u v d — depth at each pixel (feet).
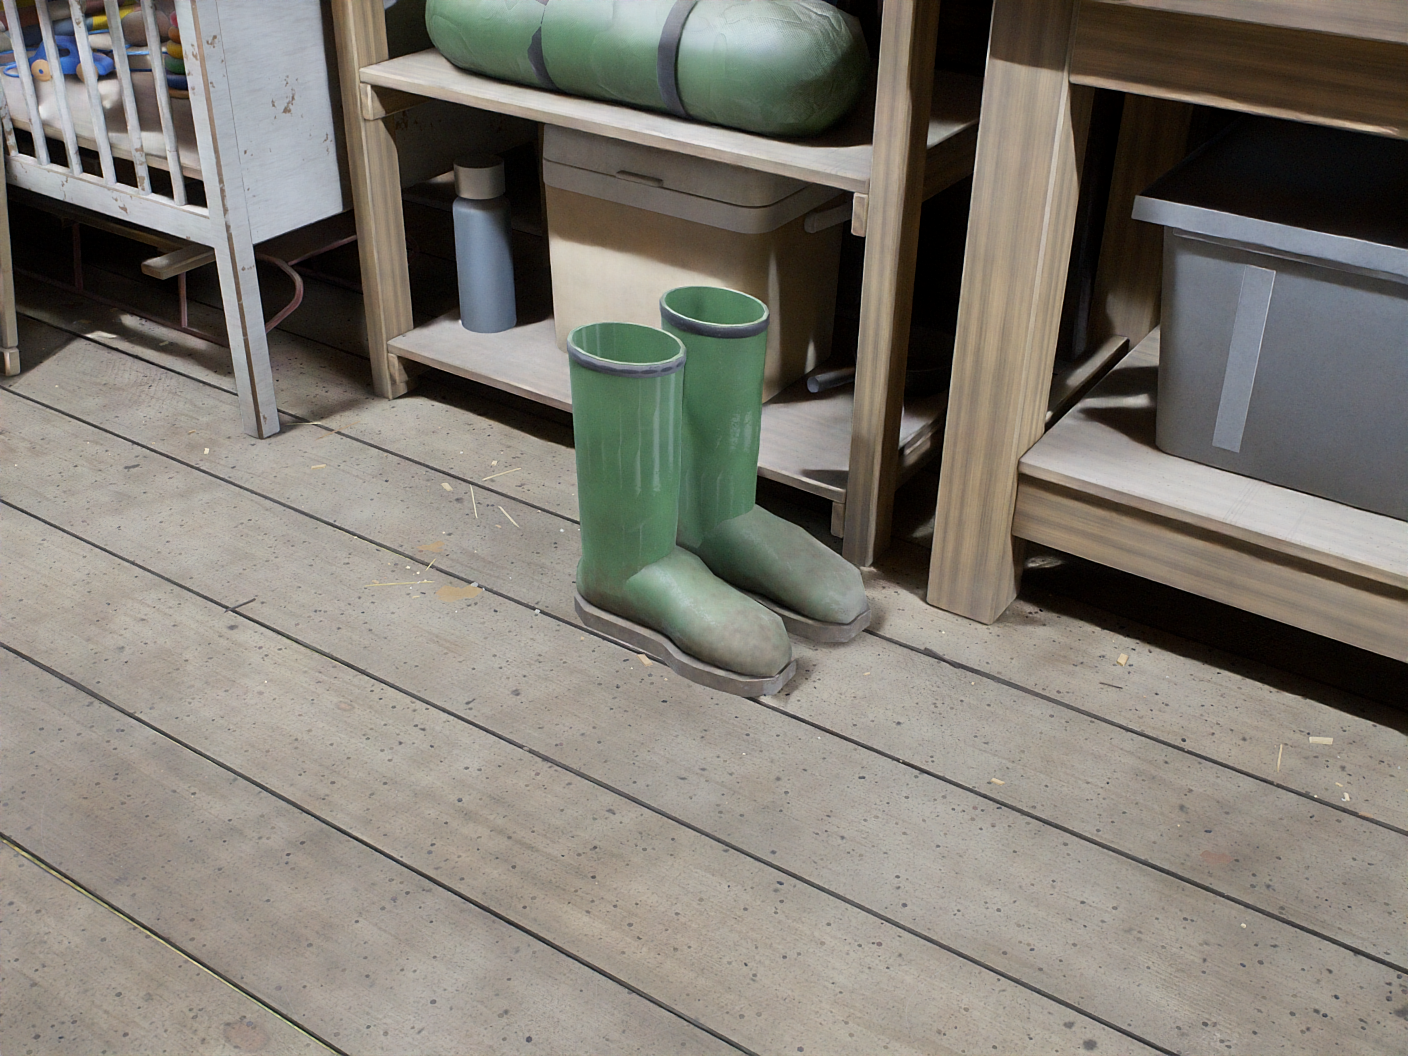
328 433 7.184
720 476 5.811
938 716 5.425
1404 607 4.993
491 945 4.458
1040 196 5.014
